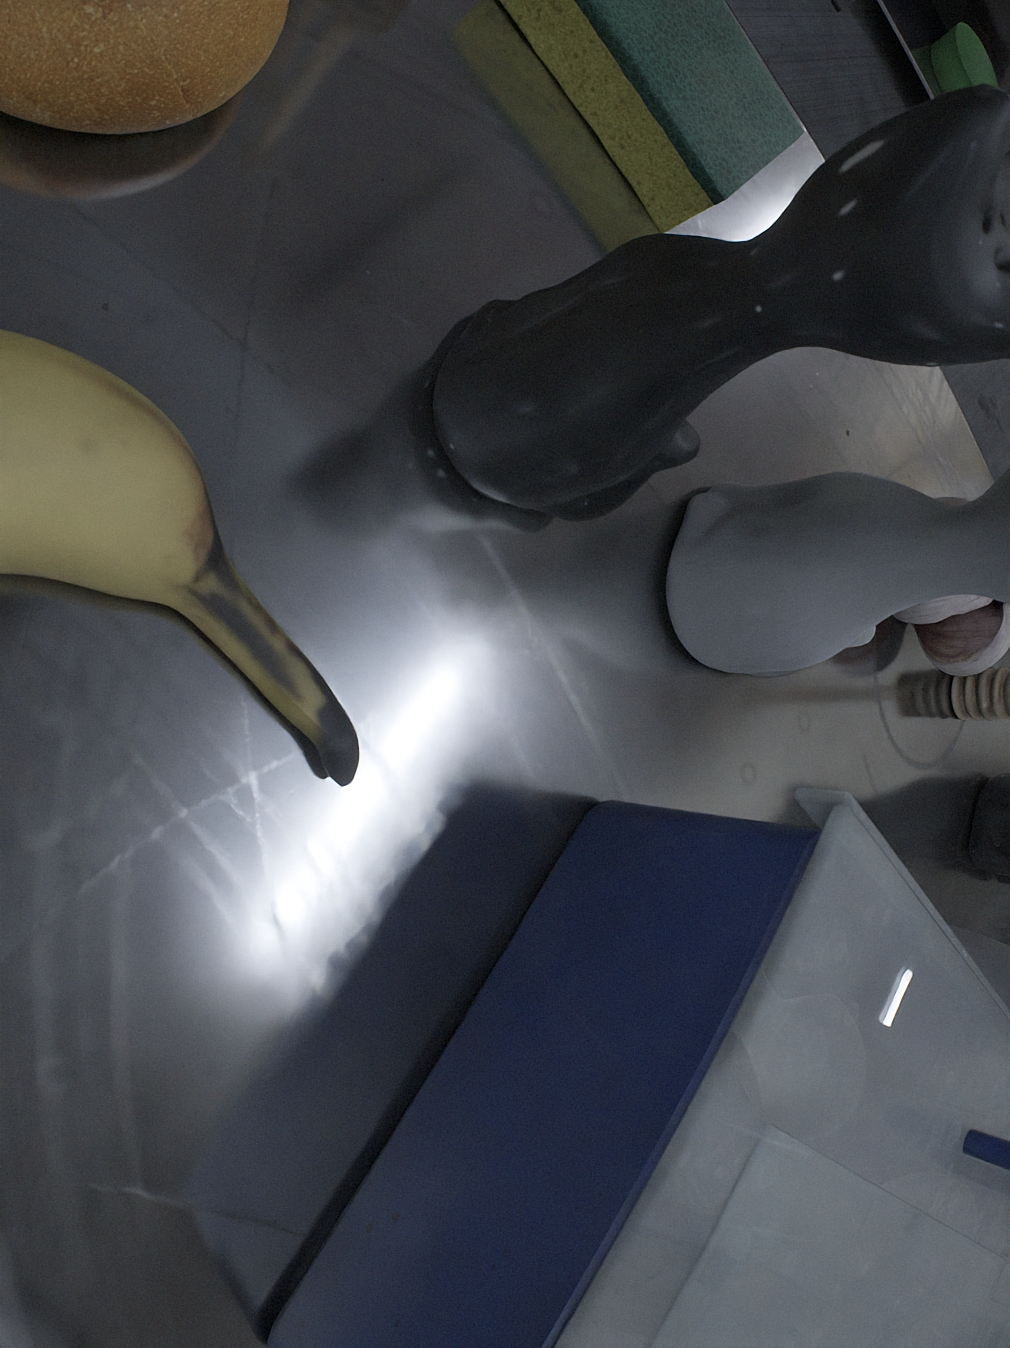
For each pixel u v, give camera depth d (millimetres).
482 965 170
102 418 102
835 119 1631
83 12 98
